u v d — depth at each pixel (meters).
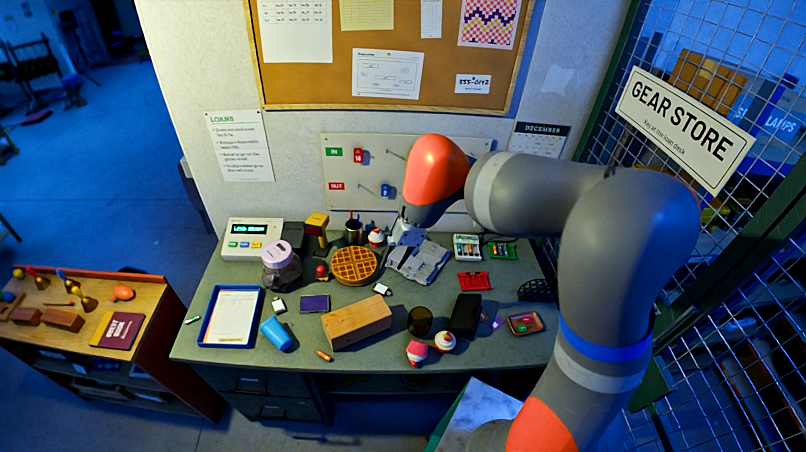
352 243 1.294
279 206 1.295
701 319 0.587
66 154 3.617
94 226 2.597
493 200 0.455
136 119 4.369
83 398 1.461
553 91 0.965
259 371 0.986
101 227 2.591
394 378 1.472
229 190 1.234
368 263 1.199
